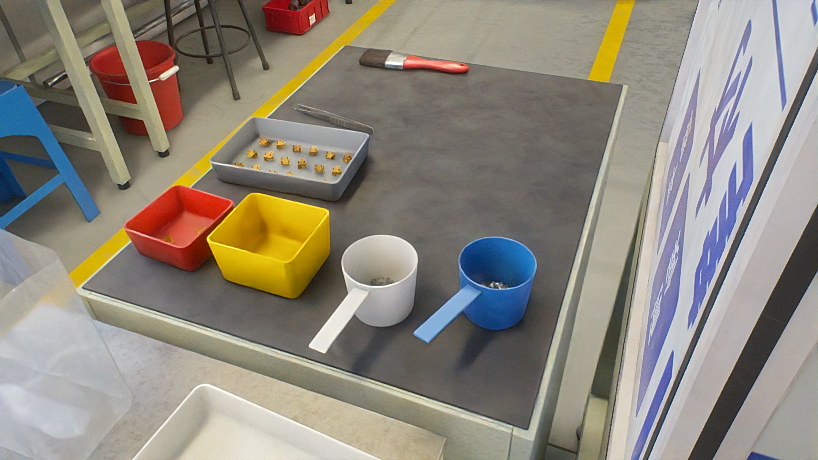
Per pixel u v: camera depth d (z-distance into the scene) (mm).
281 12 2893
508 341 500
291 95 826
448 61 867
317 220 568
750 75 334
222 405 445
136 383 480
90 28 2600
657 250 621
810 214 176
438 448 431
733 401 231
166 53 2297
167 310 537
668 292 456
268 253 585
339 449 406
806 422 240
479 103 795
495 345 497
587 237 600
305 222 575
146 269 577
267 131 735
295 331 514
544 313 521
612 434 513
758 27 348
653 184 769
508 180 667
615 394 557
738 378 223
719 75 467
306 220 573
